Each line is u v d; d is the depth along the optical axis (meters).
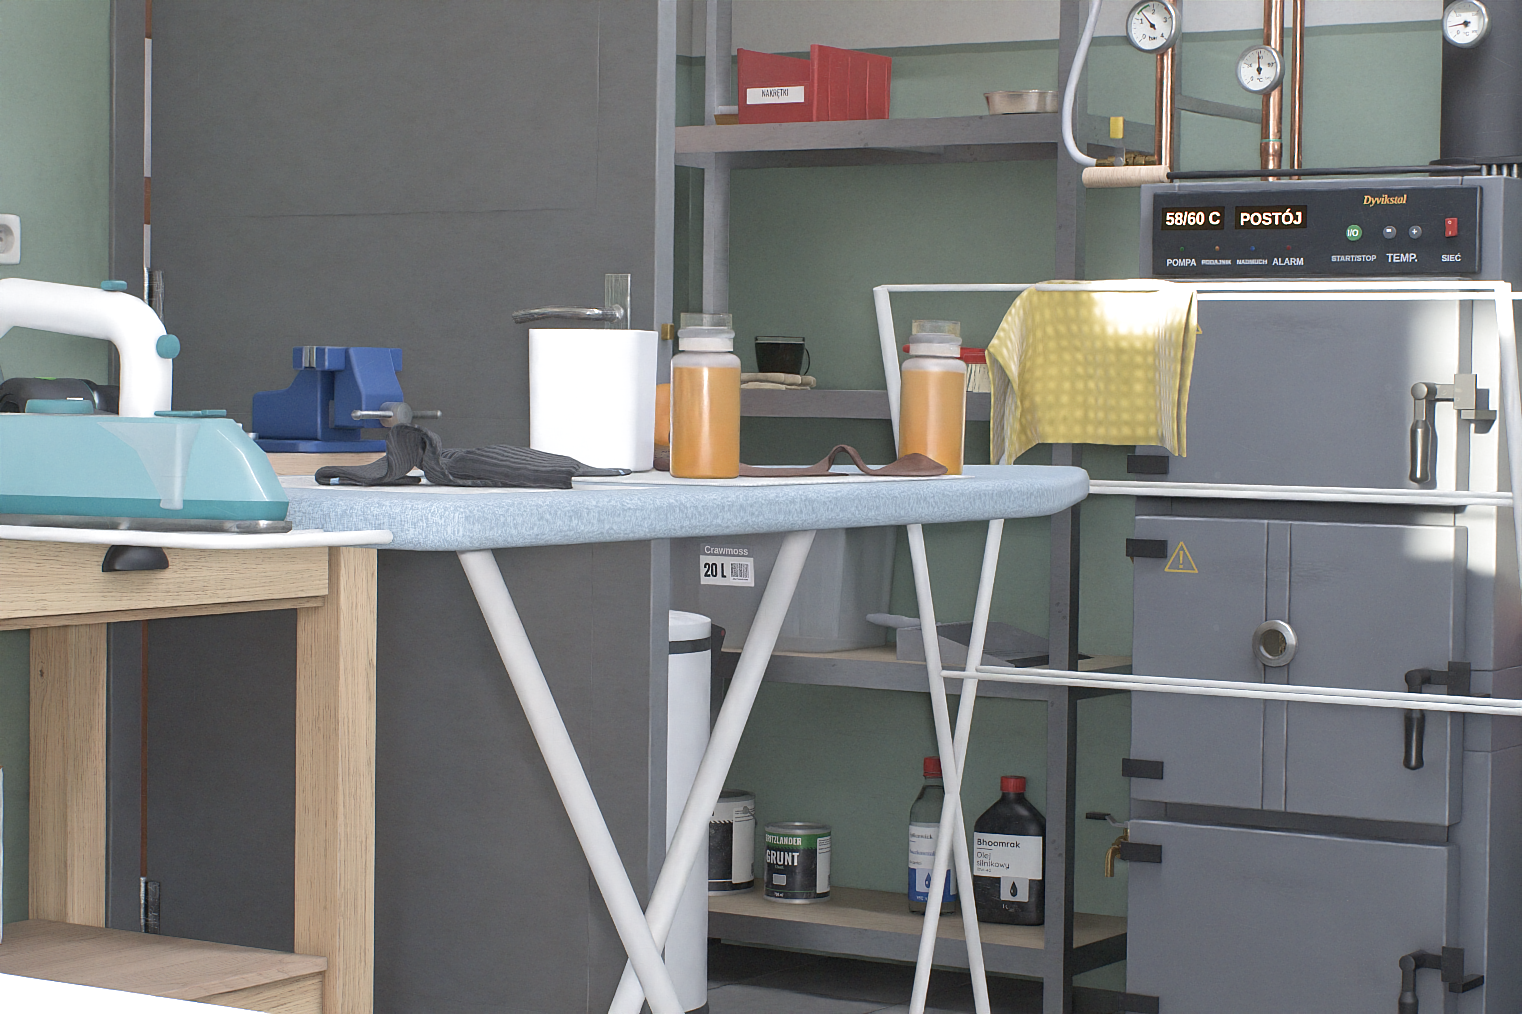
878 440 5.418
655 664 4.030
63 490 1.905
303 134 4.317
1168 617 4.320
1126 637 5.187
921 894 5.169
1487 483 4.138
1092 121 4.862
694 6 5.589
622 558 4.043
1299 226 4.248
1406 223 4.171
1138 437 2.969
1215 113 4.841
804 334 5.489
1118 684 3.083
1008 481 2.478
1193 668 4.303
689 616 4.924
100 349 4.418
